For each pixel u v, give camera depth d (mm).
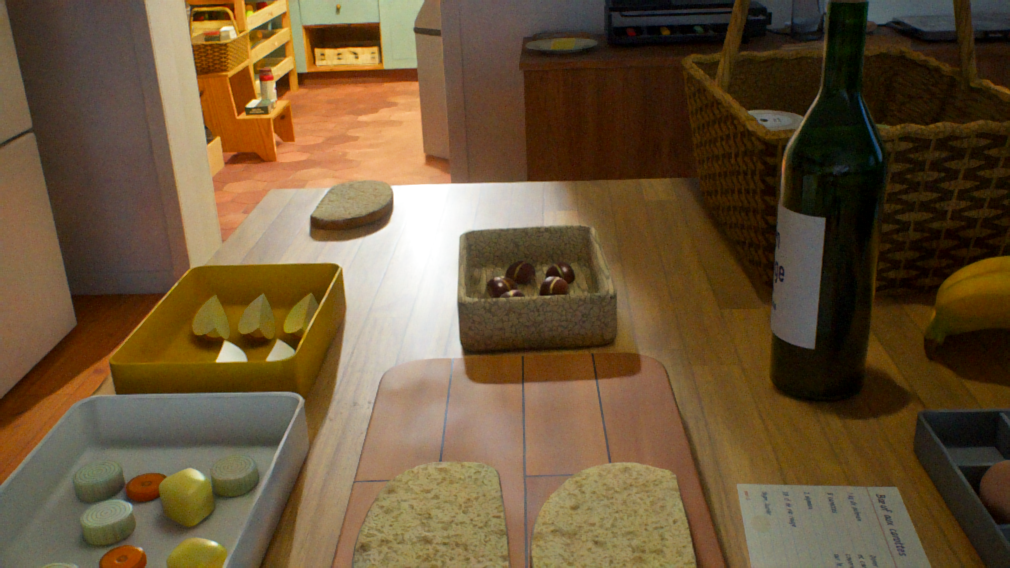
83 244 3371
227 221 4110
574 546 568
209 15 6175
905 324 895
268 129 4905
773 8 2989
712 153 1129
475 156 3200
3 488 628
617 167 2748
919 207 906
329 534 643
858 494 659
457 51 3061
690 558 553
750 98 1239
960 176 889
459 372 801
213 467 689
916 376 805
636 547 565
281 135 5302
